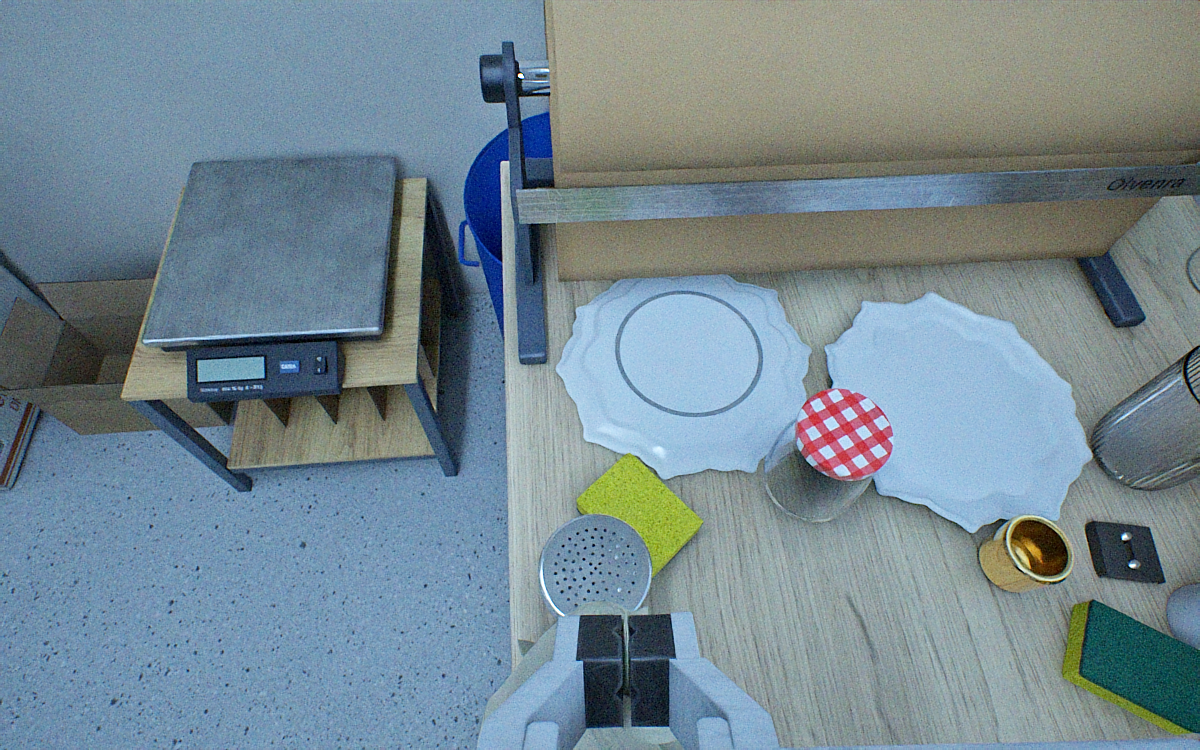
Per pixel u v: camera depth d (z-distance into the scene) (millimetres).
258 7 1028
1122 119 480
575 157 458
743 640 494
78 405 1343
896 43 437
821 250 577
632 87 428
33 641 1246
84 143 1202
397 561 1352
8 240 1380
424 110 1214
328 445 1339
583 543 417
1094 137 491
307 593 1313
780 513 544
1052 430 582
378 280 1103
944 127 469
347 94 1171
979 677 489
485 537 1384
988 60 446
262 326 1048
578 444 565
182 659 1244
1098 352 638
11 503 1370
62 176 1258
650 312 615
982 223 567
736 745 118
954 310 636
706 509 542
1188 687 470
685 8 423
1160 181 516
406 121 1230
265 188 1188
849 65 437
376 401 1312
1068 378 622
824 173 498
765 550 528
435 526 1390
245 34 1062
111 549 1335
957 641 501
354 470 1441
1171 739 109
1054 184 506
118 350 1530
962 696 483
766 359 597
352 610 1301
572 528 421
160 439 1454
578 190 462
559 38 415
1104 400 612
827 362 598
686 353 595
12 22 1011
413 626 1293
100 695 1209
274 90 1150
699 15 424
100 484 1398
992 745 109
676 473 552
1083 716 480
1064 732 474
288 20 1050
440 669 1258
